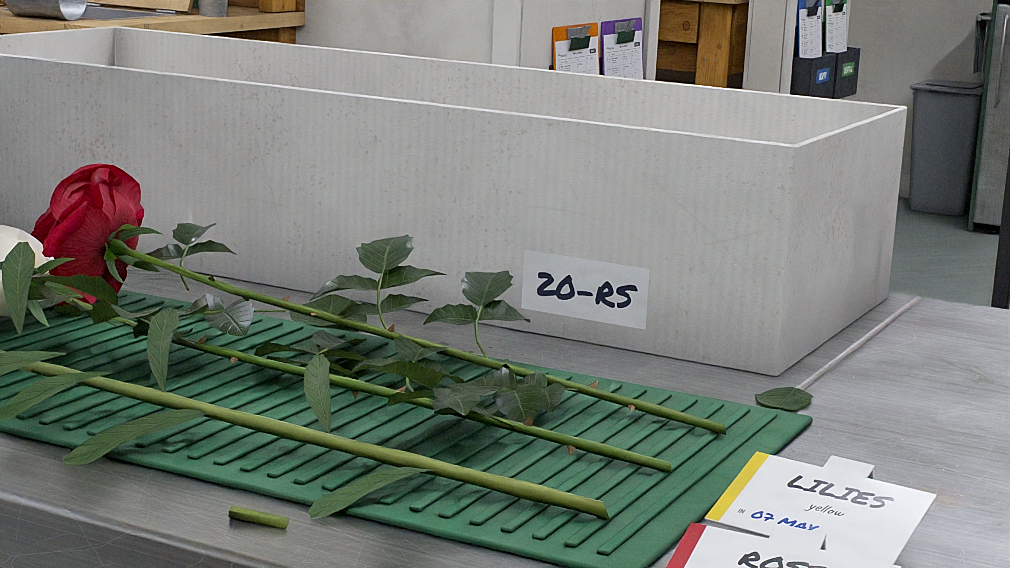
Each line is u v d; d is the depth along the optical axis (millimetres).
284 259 1203
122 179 1120
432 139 1127
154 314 957
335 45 3675
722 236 1043
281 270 1206
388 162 1147
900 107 1226
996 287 3789
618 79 1334
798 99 1268
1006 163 6103
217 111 1206
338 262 1181
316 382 872
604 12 3806
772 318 1038
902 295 1278
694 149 1041
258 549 739
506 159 1104
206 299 1020
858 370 1067
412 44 3584
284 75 1482
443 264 1141
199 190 1227
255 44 1490
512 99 1381
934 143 6504
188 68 1530
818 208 1069
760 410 961
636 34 3967
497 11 3457
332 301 1161
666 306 1070
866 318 1202
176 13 3464
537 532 757
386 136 1143
